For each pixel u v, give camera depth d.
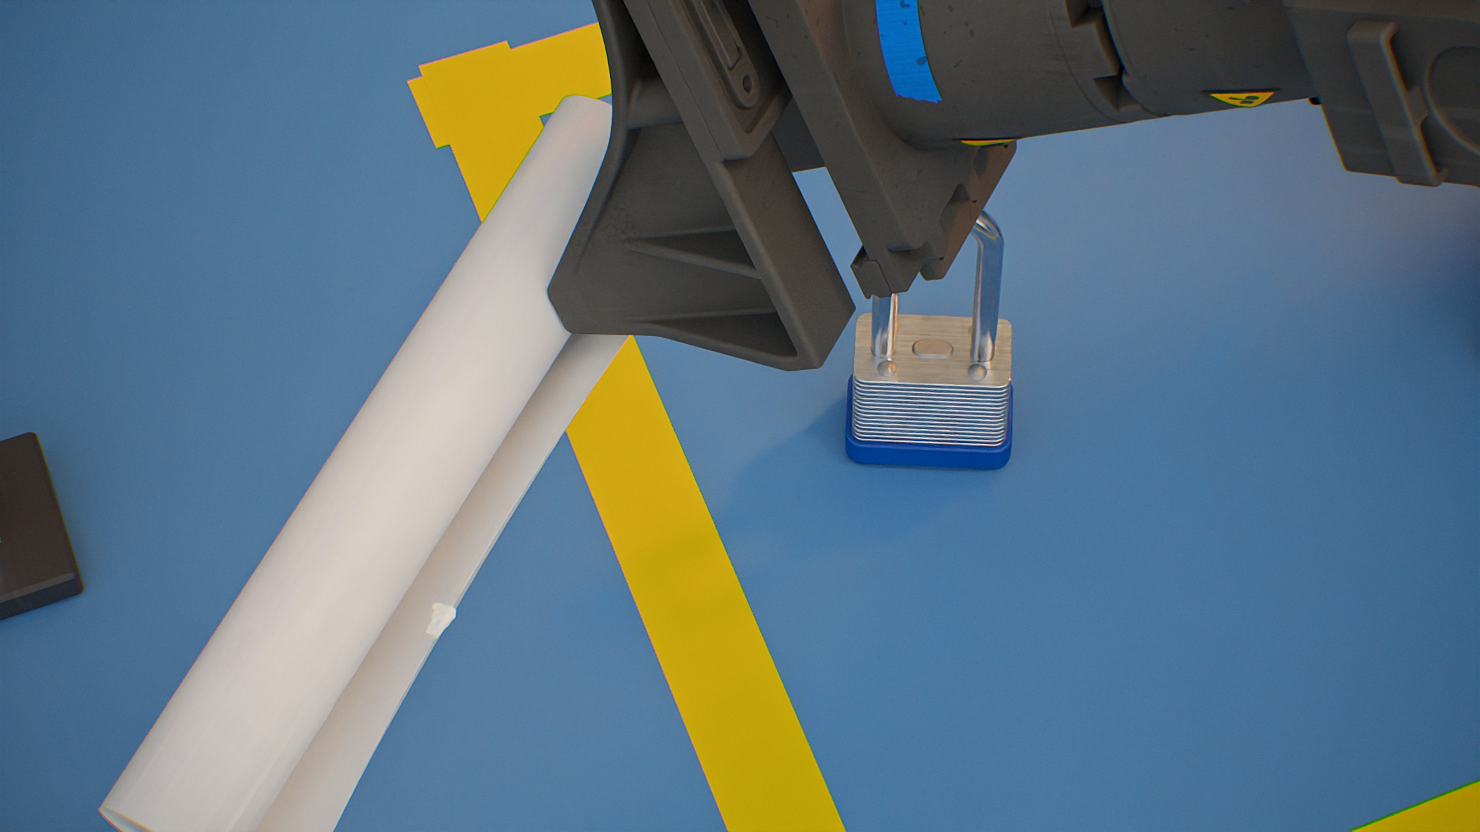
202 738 0.648
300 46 1.107
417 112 1.089
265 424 1.013
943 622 0.967
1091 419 1.011
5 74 1.101
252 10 1.118
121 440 1.010
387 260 1.051
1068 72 0.586
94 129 1.086
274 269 1.050
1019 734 0.944
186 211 1.064
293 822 0.670
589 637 0.965
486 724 0.948
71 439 1.010
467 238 1.057
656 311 0.669
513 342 0.683
